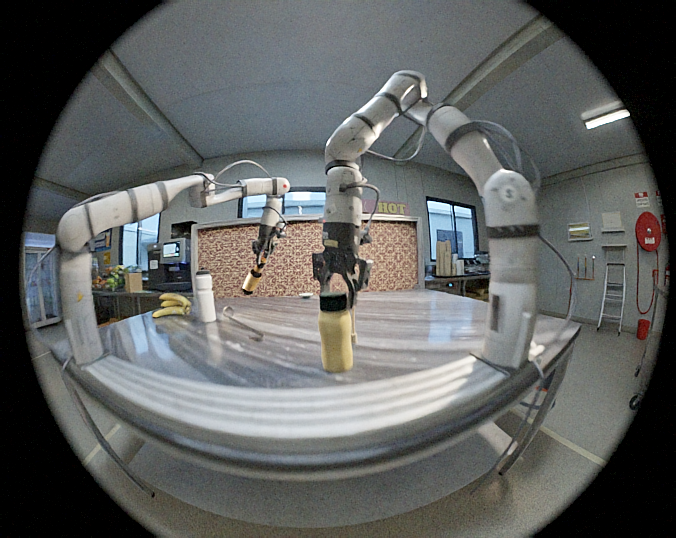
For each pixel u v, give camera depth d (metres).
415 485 0.368
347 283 0.346
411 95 0.328
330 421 0.177
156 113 0.708
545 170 1.651
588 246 1.249
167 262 1.341
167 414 0.121
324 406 0.200
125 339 0.314
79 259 0.120
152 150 1.184
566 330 0.284
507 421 0.666
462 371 0.240
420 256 1.412
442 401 0.184
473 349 0.369
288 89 1.079
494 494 0.229
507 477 0.283
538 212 2.248
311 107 1.360
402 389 0.226
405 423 0.166
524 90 0.586
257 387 0.280
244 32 0.394
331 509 0.293
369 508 0.293
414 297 1.088
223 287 1.232
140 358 0.258
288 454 0.146
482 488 0.301
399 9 0.304
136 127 0.710
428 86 1.002
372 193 2.338
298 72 0.901
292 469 0.136
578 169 1.086
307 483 0.414
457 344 0.413
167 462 0.269
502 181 0.203
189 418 0.131
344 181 0.301
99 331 0.276
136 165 1.249
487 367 0.241
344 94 1.208
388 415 0.177
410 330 0.559
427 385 0.225
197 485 0.242
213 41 0.363
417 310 0.790
